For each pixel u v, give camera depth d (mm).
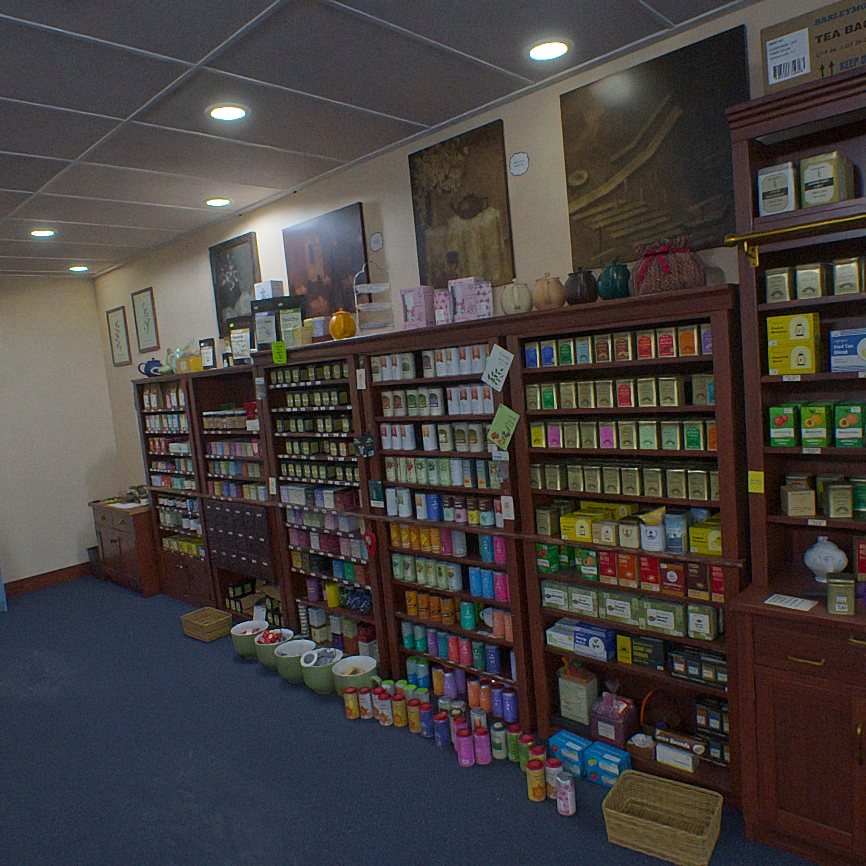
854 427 2008
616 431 2568
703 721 2562
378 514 3523
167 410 5109
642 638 2647
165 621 4943
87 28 2048
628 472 2541
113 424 6566
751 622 2111
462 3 2129
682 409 2354
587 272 2615
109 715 3559
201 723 3392
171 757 3098
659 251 2309
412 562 3488
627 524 2528
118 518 5671
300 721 3327
